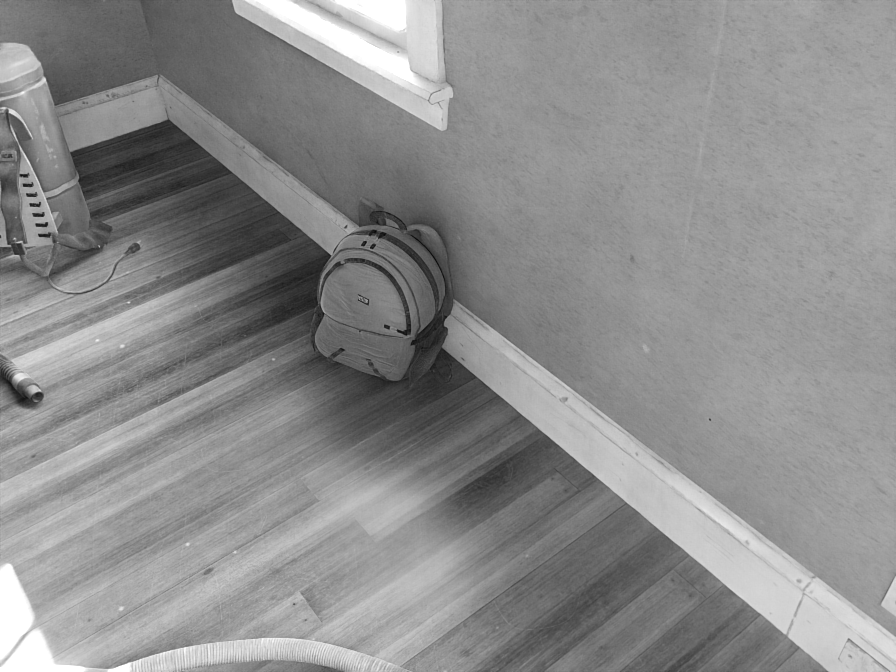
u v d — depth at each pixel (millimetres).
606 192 1567
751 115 1240
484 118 1775
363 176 2348
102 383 2314
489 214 1917
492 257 1985
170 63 3273
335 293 2058
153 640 1720
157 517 1957
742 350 1459
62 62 3186
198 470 2060
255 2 2286
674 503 1778
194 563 1857
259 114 2765
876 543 1401
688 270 1481
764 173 1265
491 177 1847
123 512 1973
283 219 2904
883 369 1244
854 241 1192
